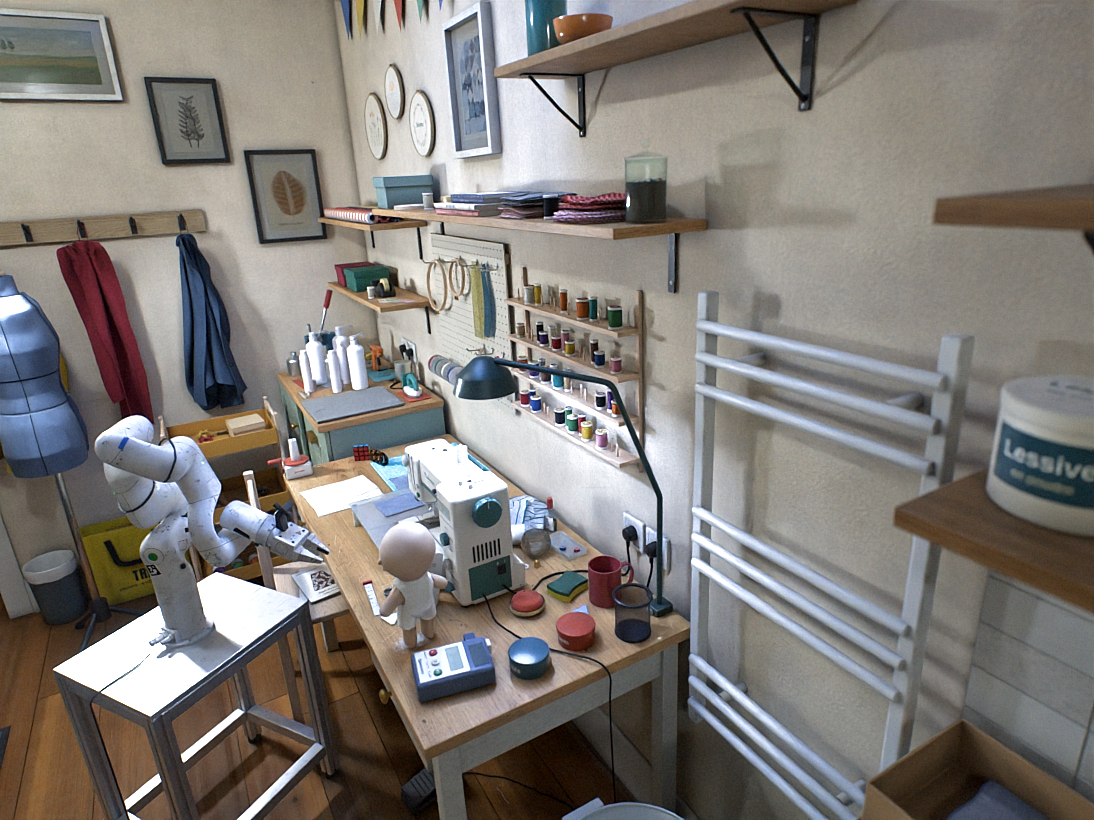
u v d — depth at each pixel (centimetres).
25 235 267.0
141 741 230.0
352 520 211.6
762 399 126.0
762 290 120.6
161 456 157.2
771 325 120.4
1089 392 69.9
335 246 329.1
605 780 207.2
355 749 222.7
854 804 126.8
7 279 231.1
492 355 224.9
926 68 88.7
